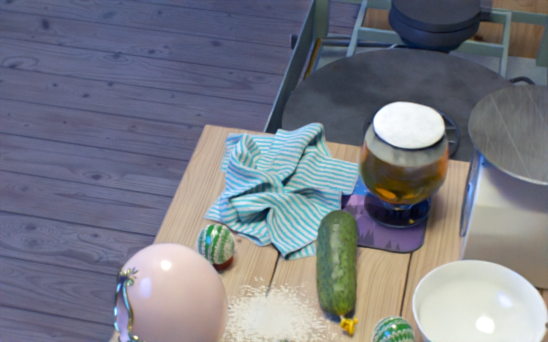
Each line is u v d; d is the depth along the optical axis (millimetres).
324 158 1228
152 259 854
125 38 2779
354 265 1056
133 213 2253
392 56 1747
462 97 1659
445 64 1730
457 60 1739
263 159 1220
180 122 2500
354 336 1028
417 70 1716
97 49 2738
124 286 860
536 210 994
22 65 2679
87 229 2213
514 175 953
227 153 1241
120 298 933
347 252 1051
